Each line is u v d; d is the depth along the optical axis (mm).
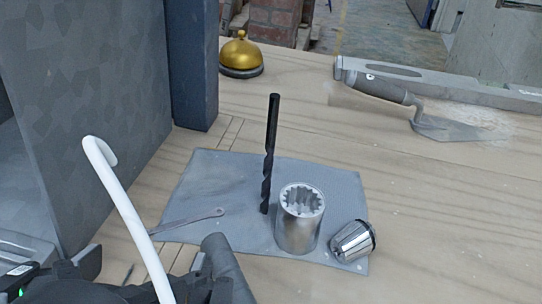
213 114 525
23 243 312
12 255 314
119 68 357
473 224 423
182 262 353
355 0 4532
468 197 458
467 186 475
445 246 395
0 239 313
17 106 247
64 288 152
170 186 430
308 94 624
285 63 710
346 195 441
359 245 353
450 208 440
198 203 411
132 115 399
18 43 238
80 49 297
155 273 112
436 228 414
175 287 216
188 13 427
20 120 253
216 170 456
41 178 282
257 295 333
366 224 362
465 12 2881
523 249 401
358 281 353
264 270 354
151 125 448
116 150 380
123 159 397
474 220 428
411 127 572
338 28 3702
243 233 384
